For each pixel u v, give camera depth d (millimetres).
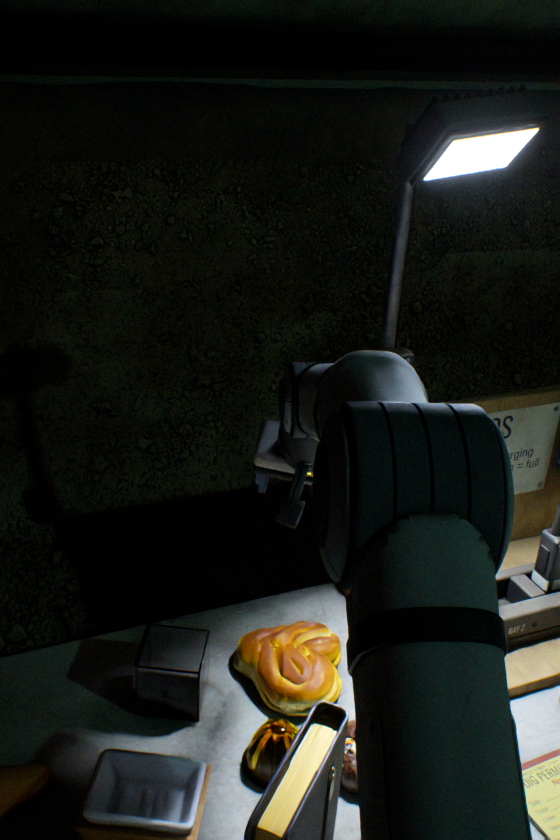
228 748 1033
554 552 1197
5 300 1553
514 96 957
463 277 1991
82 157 1533
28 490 1663
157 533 1760
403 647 398
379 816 377
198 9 1840
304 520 1919
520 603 1194
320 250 1786
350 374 558
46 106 1501
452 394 2085
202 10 1846
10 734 1034
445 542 418
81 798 960
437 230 1914
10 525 1647
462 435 444
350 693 1124
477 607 408
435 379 2051
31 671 1127
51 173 1522
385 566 417
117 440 1726
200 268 1697
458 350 2049
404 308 1954
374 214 1810
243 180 1669
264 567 1868
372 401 472
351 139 1723
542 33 2222
